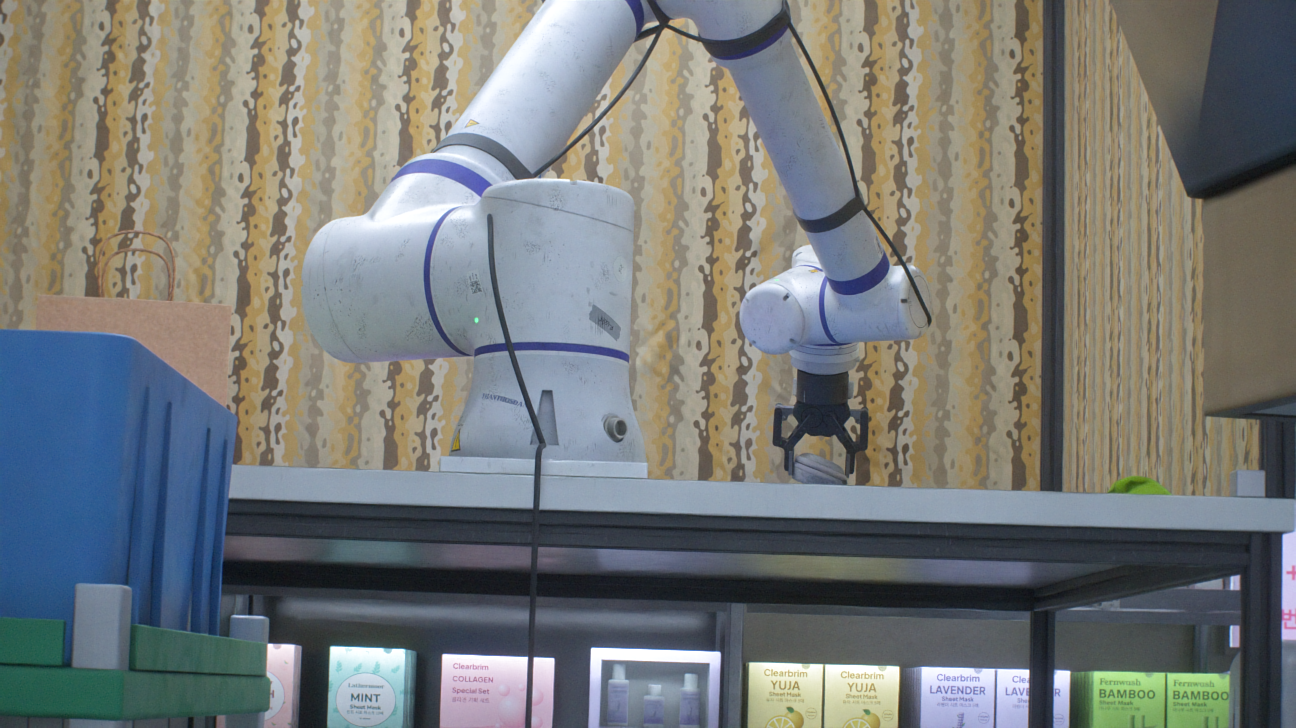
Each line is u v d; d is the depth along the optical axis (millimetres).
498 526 2242
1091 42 3372
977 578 3229
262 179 3591
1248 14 1028
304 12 3627
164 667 1187
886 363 3561
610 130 3605
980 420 3551
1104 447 3194
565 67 2665
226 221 3582
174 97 3607
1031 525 2238
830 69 3621
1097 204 3297
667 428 3545
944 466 3541
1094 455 3263
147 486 1245
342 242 2431
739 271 3578
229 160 3595
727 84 3616
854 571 3141
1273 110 1037
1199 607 3941
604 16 2740
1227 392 1100
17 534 1158
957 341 3566
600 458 2263
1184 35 1085
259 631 1557
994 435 3548
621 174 3596
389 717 3903
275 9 3627
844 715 3918
